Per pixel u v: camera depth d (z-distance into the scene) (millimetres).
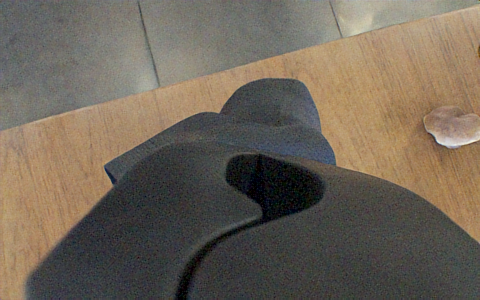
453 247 57
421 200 77
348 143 384
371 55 398
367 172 380
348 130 386
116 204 52
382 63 397
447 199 377
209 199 58
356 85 393
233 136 159
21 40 1174
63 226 367
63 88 1153
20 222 367
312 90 391
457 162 383
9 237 365
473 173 381
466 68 398
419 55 399
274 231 52
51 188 373
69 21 1185
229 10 1198
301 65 395
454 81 396
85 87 1154
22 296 357
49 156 377
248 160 102
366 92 392
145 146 167
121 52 1172
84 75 1160
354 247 51
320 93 391
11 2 1193
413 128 387
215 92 390
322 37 1190
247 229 51
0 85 1151
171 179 64
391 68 396
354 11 1205
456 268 50
